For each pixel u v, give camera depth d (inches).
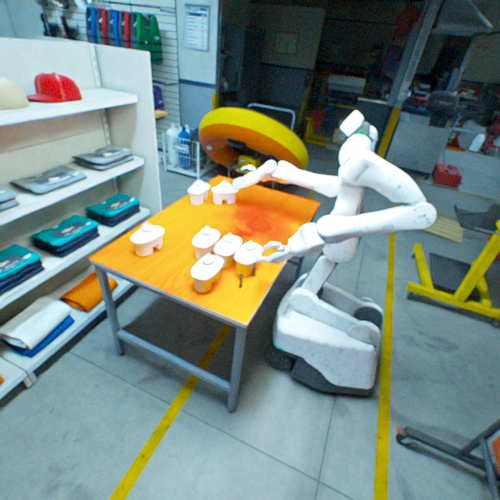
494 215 78.55
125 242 58.03
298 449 57.29
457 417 65.48
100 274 55.08
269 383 67.85
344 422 62.26
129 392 63.13
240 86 271.87
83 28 160.75
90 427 56.99
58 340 65.40
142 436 56.58
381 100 222.74
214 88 150.25
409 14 181.88
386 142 184.03
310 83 327.19
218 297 48.32
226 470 53.42
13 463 51.49
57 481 50.02
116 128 76.39
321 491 52.23
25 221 64.79
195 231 63.57
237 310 46.43
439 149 180.93
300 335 61.39
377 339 60.61
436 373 74.13
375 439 60.09
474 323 89.76
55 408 59.17
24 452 52.88
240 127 112.99
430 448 59.73
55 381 63.53
